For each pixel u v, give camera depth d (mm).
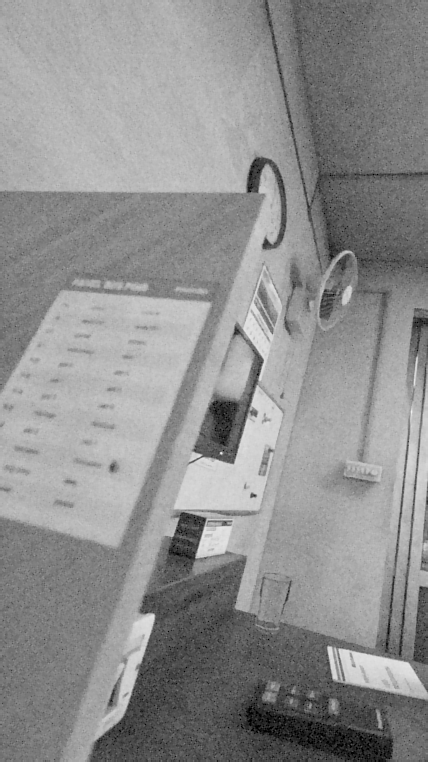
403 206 1875
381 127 1513
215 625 551
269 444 1531
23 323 215
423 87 1344
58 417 183
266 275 1265
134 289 212
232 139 923
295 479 1810
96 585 146
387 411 1884
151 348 192
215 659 447
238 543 1354
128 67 576
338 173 1764
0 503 167
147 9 598
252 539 1513
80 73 498
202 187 821
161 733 303
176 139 712
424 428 1845
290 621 1557
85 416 180
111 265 225
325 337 2134
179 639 450
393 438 1820
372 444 1824
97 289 217
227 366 652
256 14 960
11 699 134
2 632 144
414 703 440
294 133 1338
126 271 220
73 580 148
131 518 155
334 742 328
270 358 1435
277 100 1170
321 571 1619
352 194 1866
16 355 205
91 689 133
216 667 428
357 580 1583
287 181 1360
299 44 1292
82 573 149
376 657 548
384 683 470
